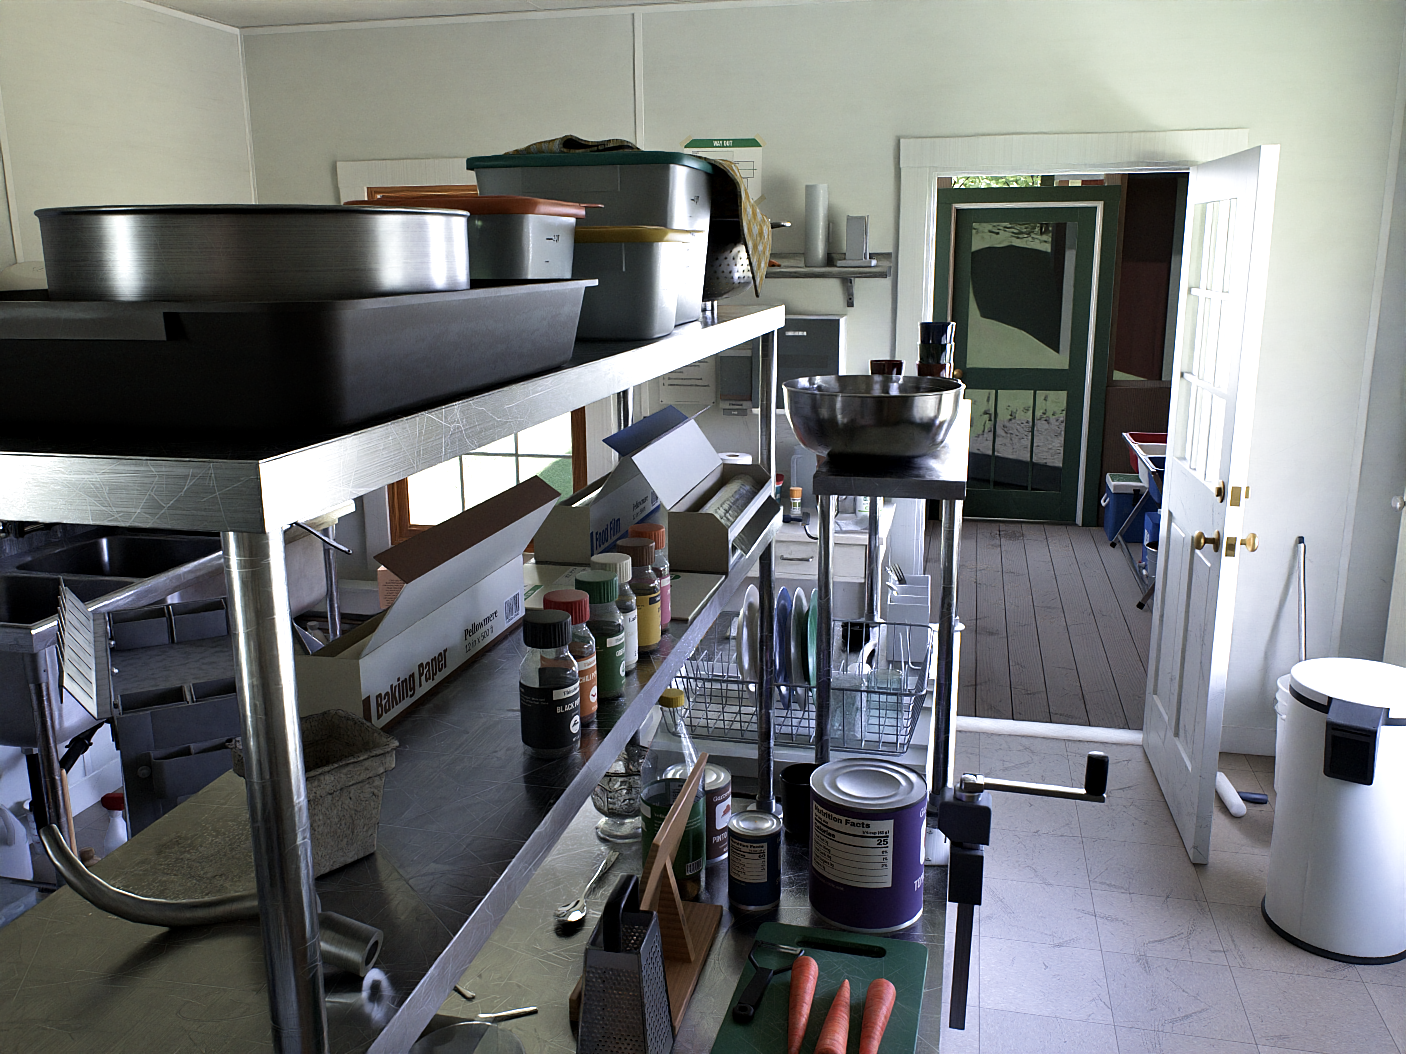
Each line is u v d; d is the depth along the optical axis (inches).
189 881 28.67
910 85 155.00
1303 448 153.80
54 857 25.74
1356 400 151.09
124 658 92.40
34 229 138.63
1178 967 115.52
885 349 163.34
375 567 188.87
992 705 181.94
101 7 147.51
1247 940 119.91
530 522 45.36
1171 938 120.36
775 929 60.63
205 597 132.28
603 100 164.65
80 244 23.04
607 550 59.96
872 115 156.92
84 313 20.01
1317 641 158.76
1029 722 174.99
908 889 61.01
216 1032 23.10
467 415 25.72
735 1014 53.34
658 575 47.92
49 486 19.26
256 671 19.53
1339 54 143.03
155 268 22.59
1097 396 289.80
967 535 289.43
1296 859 117.96
